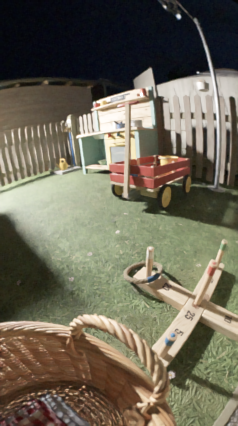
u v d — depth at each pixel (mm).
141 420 136
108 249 726
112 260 661
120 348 355
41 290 552
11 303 500
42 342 210
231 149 1080
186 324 351
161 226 843
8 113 2419
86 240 803
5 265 689
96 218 990
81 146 2069
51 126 2519
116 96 1645
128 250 705
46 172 3091
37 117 2865
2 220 1183
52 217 1091
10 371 233
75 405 221
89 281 576
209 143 1225
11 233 964
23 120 2693
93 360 193
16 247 816
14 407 192
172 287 466
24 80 2071
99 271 615
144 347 115
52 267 658
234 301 393
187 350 313
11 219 1147
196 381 234
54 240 837
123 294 511
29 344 213
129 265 625
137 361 318
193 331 355
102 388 252
